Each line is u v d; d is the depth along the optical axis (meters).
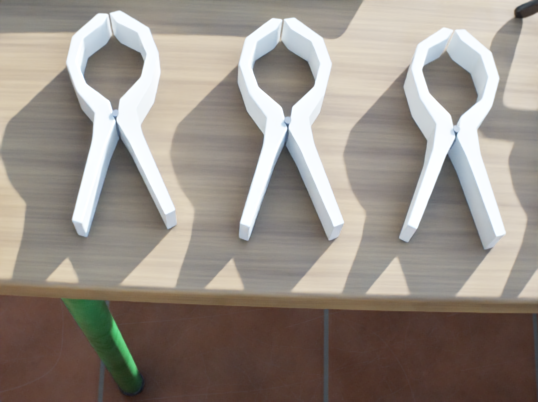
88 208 0.441
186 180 0.468
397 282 0.454
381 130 0.485
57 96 0.481
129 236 0.455
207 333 1.185
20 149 0.469
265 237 0.459
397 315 1.210
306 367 1.176
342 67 0.498
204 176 0.469
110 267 0.448
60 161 0.467
